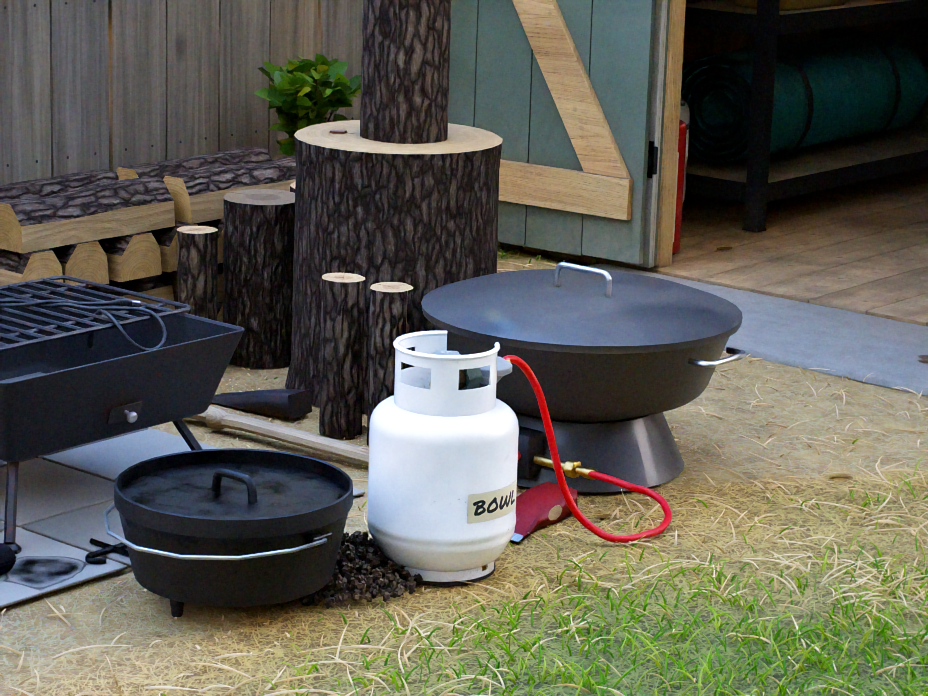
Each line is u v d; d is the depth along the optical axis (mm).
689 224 5718
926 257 5421
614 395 3529
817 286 5080
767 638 3038
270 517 2946
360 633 3016
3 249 4074
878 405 4190
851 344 4600
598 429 3622
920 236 5664
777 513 3550
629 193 5108
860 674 2926
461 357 3120
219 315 4414
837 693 2865
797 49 5927
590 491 3603
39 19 4509
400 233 3934
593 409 3540
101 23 4628
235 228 4231
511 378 3543
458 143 3999
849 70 6036
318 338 4029
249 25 4941
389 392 3778
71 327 3448
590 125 5127
